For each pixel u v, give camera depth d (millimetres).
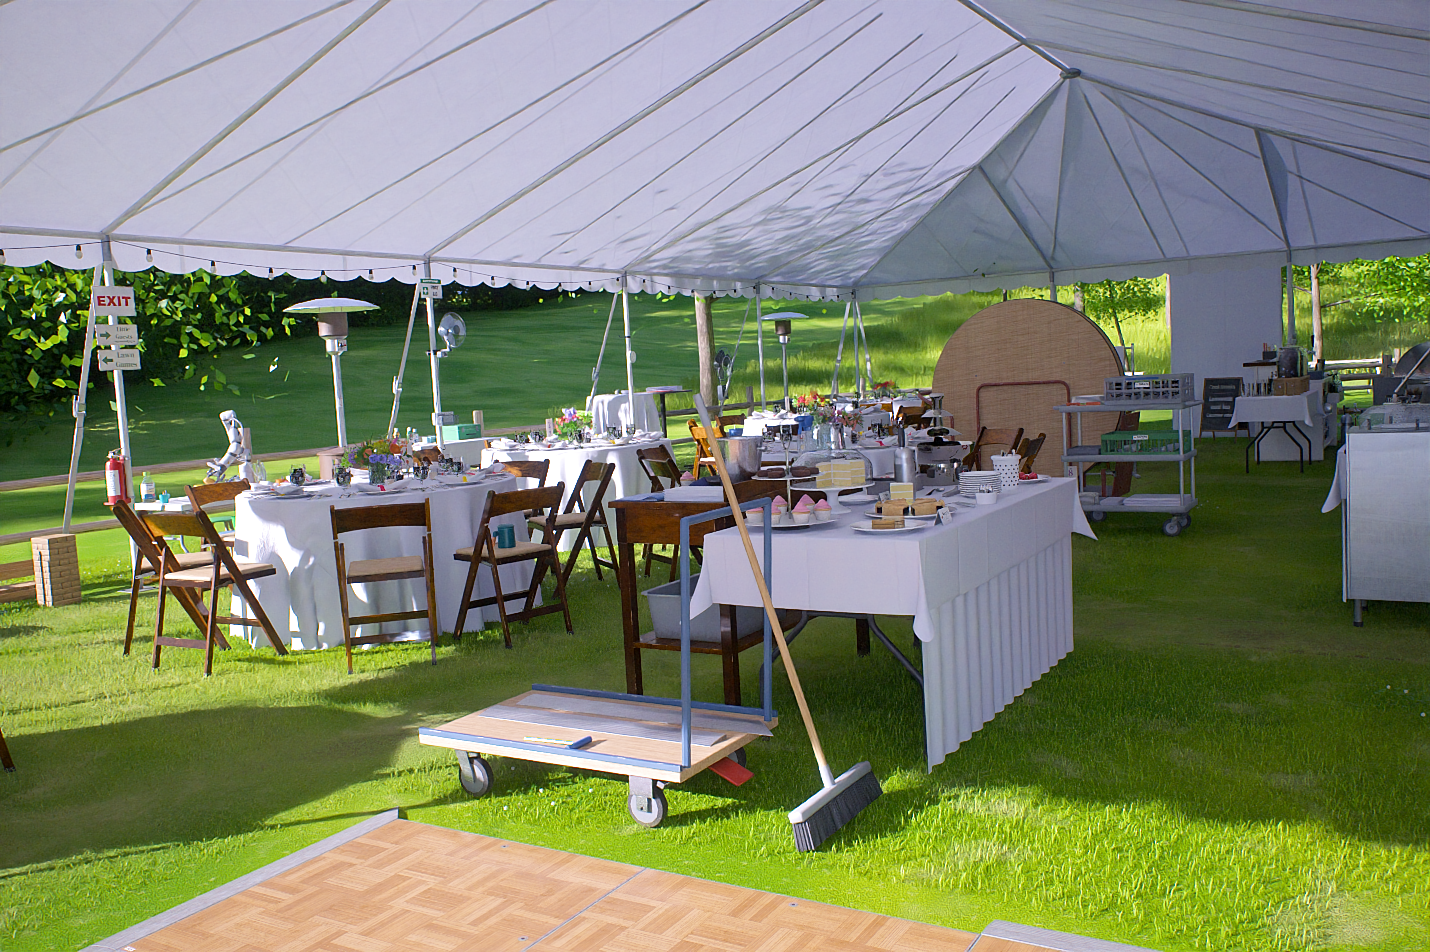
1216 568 7080
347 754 4386
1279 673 4793
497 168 9581
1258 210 14729
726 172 11604
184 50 6560
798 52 9490
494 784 3985
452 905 3053
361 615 6155
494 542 6160
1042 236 16180
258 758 4410
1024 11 9651
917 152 13170
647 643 4583
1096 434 9231
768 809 3626
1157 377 8204
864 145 12259
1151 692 4628
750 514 4099
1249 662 4981
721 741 3657
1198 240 15707
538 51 7986
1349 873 2982
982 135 13416
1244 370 16008
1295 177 13805
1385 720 4135
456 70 7861
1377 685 4557
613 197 11132
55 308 35901
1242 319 15959
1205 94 11546
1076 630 5714
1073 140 13651
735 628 4411
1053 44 10848
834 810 3409
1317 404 12528
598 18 7851
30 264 7870
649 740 3706
